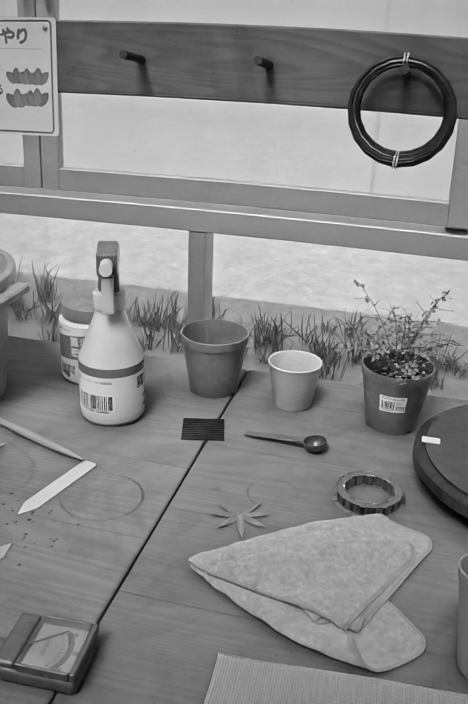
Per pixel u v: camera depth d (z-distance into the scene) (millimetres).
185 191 1347
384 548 719
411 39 850
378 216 1281
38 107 989
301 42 881
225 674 589
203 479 848
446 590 692
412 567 715
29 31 953
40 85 977
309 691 575
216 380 1011
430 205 1253
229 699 565
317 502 815
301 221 1314
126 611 653
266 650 618
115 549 730
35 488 817
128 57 884
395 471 876
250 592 662
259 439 932
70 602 660
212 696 568
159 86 942
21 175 1413
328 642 605
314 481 852
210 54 912
